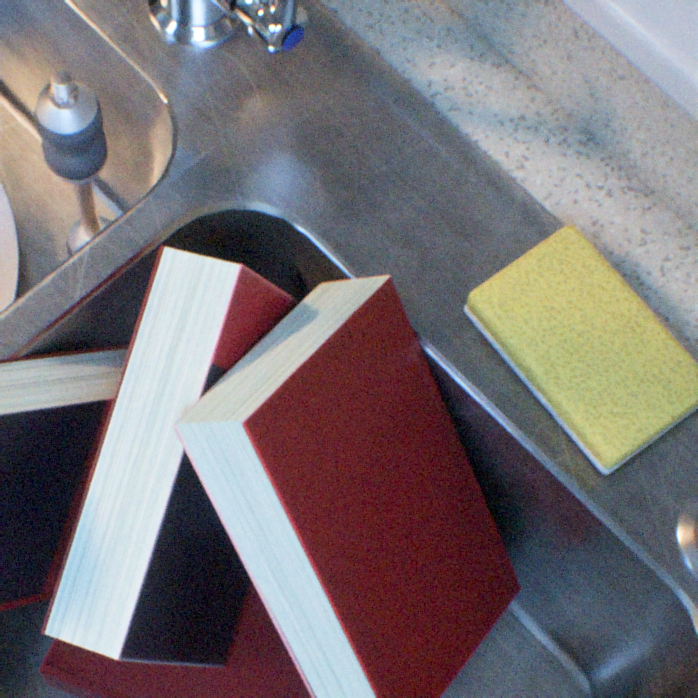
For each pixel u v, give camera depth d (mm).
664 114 803
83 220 930
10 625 978
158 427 797
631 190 863
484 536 884
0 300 1012
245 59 881
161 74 878
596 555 847
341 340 794
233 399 771
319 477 784
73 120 814
